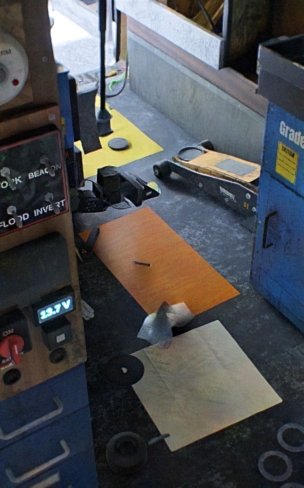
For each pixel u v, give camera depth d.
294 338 2.179
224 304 2.302
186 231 2.611
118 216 2.690
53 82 1.018
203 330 2.209
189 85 3.017
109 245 2.549
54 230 1.142
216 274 2.417
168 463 1.836
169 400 1.996
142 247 2.538
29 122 1.006
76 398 1.459
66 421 1.482
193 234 2.596
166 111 3.272
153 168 2.879
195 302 2.309
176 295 2.337
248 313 2.268
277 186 2.008
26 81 0.941
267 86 1.856
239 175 2.617
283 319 2.244
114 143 3.085
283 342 2.167
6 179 1.009
